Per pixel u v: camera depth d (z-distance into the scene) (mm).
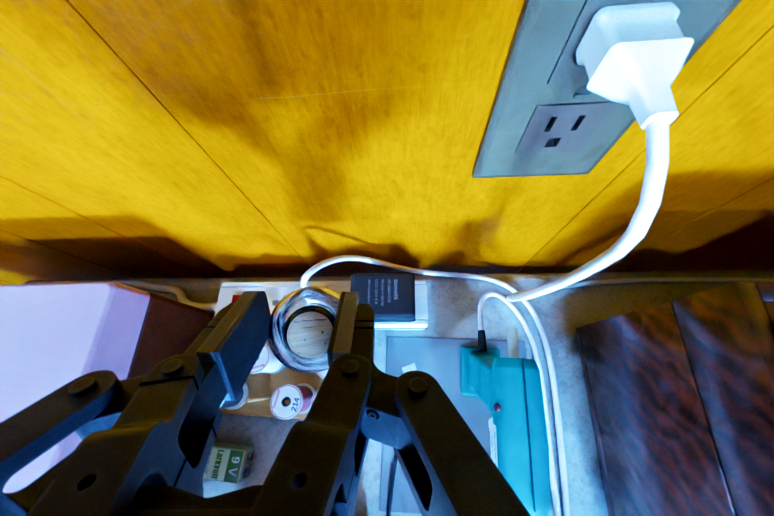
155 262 328
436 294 311
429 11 100
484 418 265
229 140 156
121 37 109
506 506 52
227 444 267
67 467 51
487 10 100
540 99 126
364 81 125
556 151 154
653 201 87
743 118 141
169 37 109
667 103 84
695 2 93
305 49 113
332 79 124
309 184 192
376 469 258
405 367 285
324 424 64
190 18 103
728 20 102
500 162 163
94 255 310
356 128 148
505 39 109
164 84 127
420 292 281
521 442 161
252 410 271
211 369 84
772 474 127
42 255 311
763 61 116
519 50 108
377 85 126
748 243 271
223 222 241
